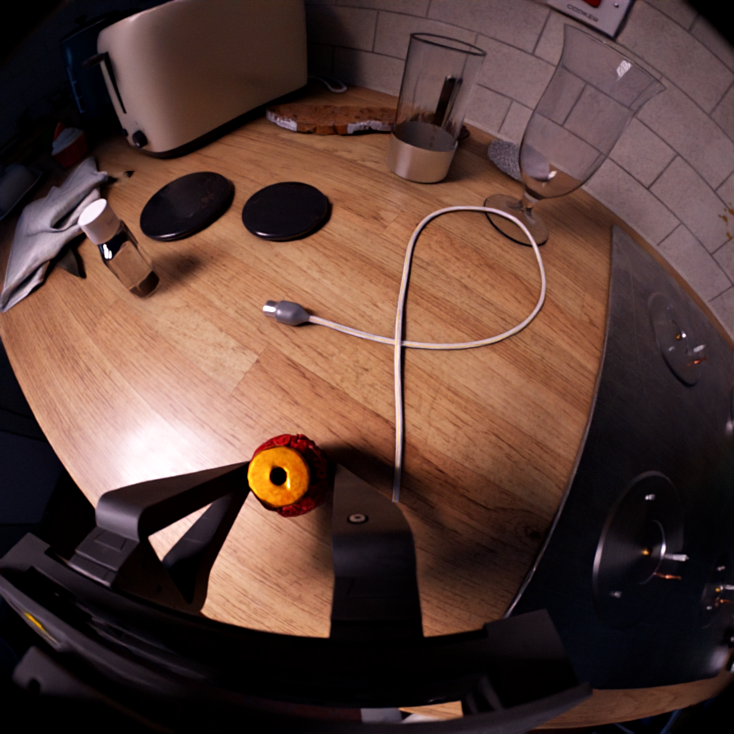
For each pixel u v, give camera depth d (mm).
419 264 231
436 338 210
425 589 151
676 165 203
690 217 237
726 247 216
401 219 247
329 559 153
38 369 162
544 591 148
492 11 181
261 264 216
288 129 291
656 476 181
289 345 196
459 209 258
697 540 162
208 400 177
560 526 165
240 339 194
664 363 227
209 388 180
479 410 195
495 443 188
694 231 245
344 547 61
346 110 299
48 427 149
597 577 150
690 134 158
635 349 226
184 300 199
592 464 183
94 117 265
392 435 183
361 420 185
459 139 304
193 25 136
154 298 197
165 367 181
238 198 241
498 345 214
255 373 187
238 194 243
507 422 194
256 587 141
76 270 189
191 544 90
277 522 158
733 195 161
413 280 225
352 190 255
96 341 179
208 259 214
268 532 155
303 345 197
